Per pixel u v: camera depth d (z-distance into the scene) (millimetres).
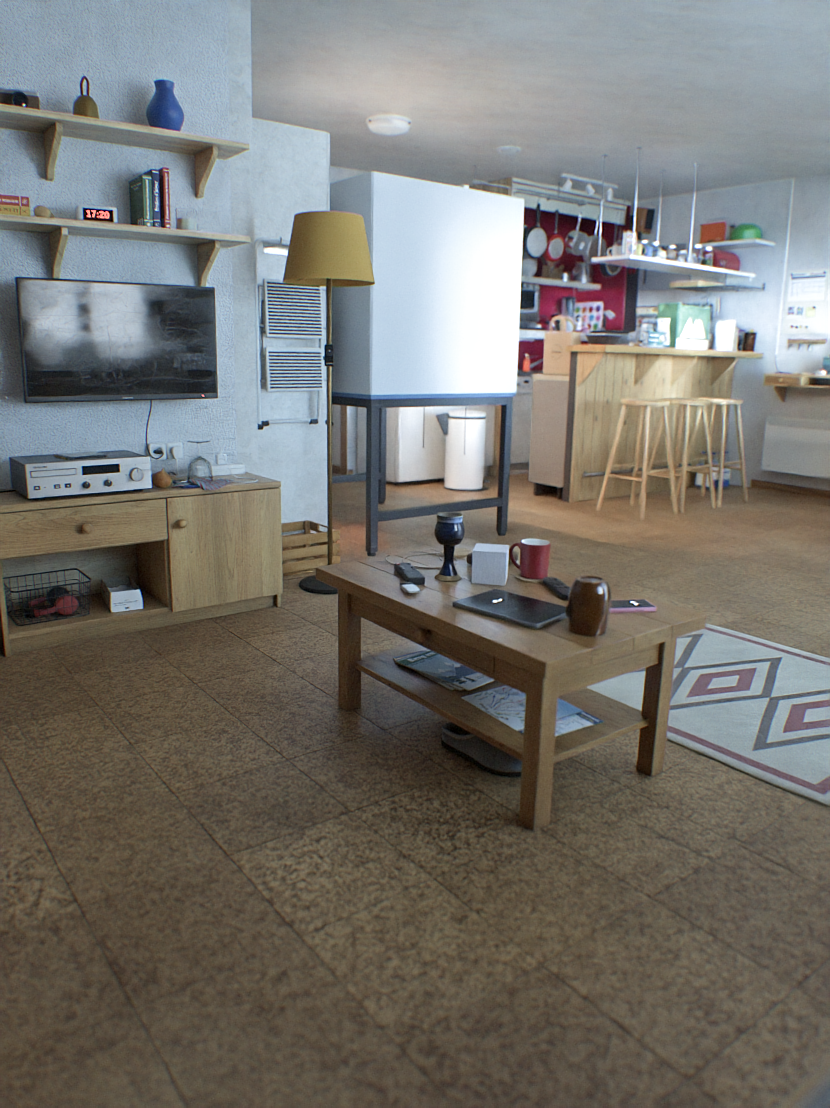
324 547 3883
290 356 3813
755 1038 1216
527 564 2192
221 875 1602
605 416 5936
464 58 3907
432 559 2421
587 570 4005
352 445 6852
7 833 1717
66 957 1363
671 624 1861
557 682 1719
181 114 2913
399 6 3318
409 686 2174
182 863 1637
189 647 2857
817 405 6278
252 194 3306
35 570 3042
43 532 2700
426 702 2080
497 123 5011
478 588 2126
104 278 3028
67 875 1584
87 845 1685
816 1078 714
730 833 1773
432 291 4088
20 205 2643
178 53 3015
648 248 5829
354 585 2155
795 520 5400
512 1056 1186
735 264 6554
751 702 2457
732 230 6405
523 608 1924
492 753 2028
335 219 3164
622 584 3766
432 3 3282
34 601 2969
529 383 7115
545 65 3973
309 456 4113
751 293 6592
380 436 5575
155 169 2900
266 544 3219
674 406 6407
